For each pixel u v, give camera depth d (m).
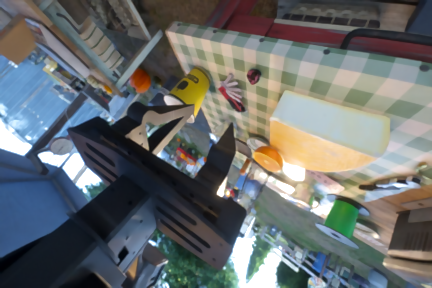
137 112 0.141
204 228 0.091
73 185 2.638
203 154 5.724
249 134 0.545
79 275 0.078
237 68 0.336
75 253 0.078
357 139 0.237
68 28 1.131
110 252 0.085
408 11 0.526
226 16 0.402
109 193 0.103
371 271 4.078
